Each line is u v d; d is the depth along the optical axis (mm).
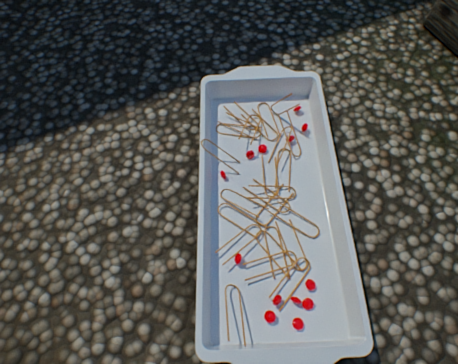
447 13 552
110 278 406
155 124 514
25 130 515
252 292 390
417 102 522
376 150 482
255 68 509
